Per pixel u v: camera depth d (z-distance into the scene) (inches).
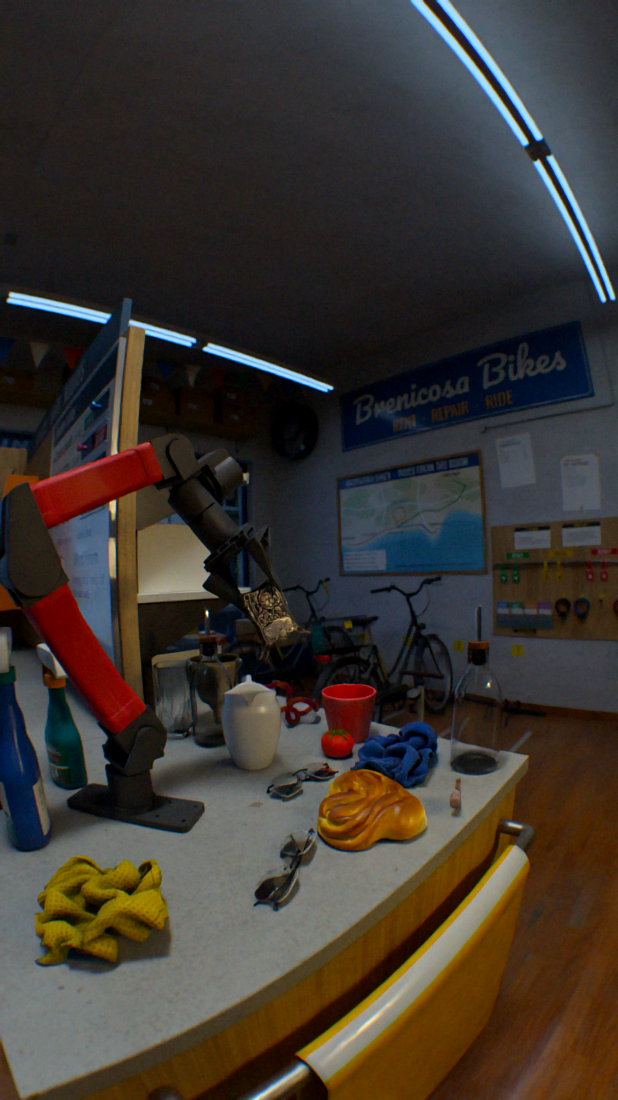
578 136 55.03
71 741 22.52
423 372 151.78
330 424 186.79
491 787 22.45
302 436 199.57
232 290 123.57
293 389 203.96
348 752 28.36
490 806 21.23
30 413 133.61
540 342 119.44
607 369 104.99
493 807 21.57
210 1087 7.99
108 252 96.26
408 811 18.65
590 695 111.83
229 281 118.54
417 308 136.31
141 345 34.55
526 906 44.95
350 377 178.05
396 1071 10.61
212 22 35.74
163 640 36.97
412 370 155.18
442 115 57.55
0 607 59.10
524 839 20.78
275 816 20.99
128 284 112.96
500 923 17.01
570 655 116.99
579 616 112.15
